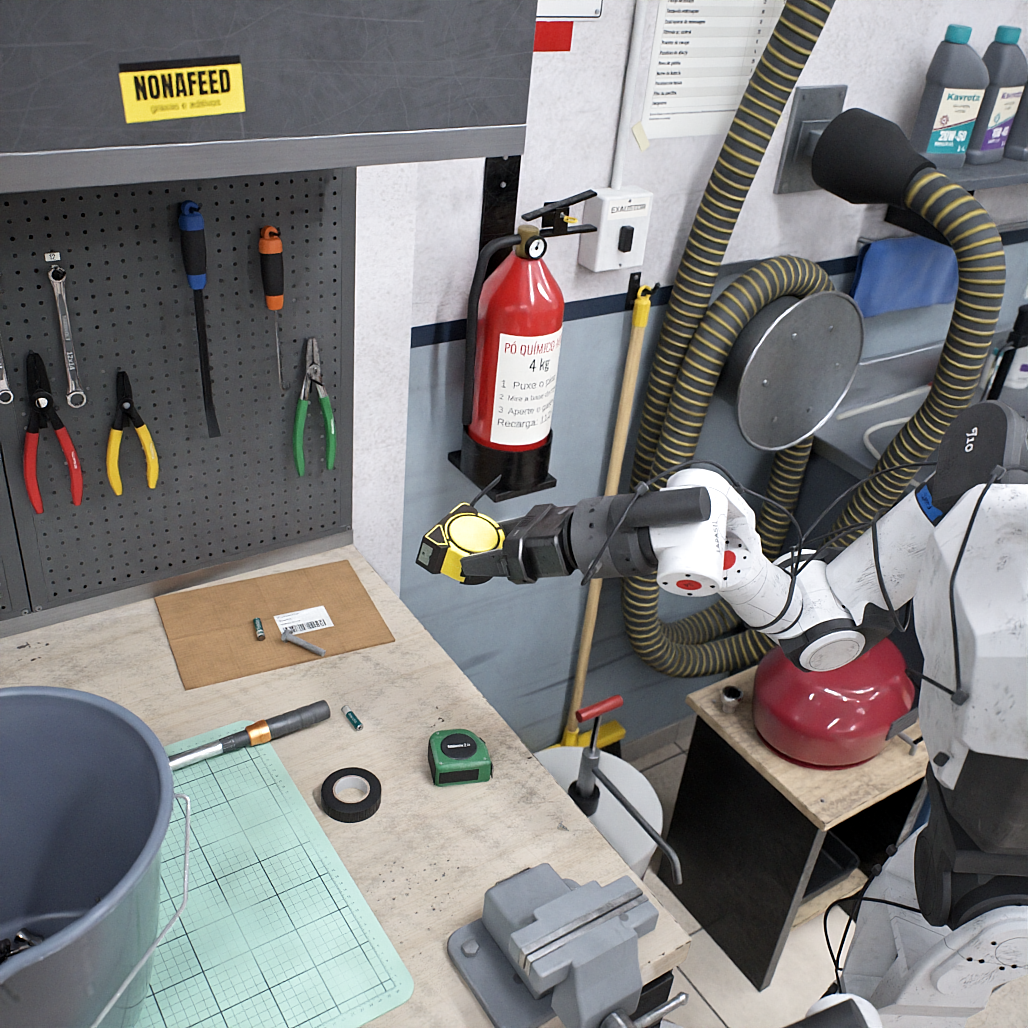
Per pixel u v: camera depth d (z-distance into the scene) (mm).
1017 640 856
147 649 1475
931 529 1147
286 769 1315
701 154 1754
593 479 2010
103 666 1438
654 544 1078
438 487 1801
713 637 2343
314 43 915
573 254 1710
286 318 1456
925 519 1150
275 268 1369
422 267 1565
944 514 1135
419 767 1339
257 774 1300
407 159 1018
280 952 1102
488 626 2055
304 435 1569
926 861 1151
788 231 1965
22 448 1342
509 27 1009
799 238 1991
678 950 1159
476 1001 1079
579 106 1575
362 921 1142
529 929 1011
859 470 2099
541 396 1622
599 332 1828
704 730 2054
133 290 1320
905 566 1175
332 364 1534
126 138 870
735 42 1674
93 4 809
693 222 1760
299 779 1304
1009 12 1999
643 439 1956
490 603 2025
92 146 859
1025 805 935
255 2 872
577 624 2210
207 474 1511
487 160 1528
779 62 1592
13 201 1194
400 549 1825
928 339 2402
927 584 1036
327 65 931
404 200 1493
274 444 1548
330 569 1663
